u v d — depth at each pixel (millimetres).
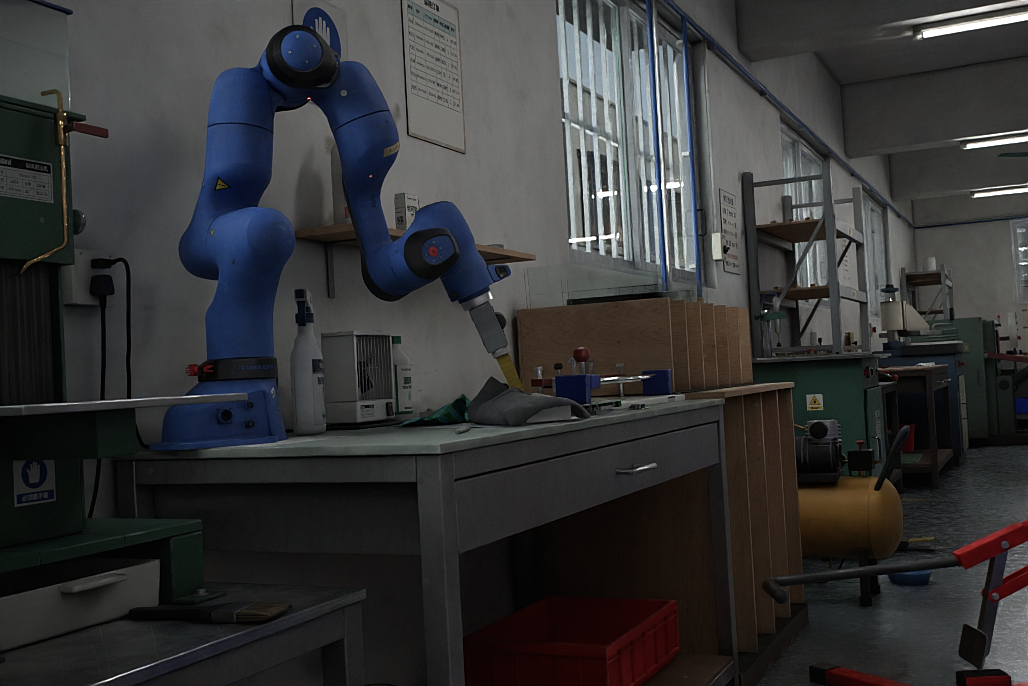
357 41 2544
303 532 1675
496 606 2997
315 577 2277
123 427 1265
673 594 2971
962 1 5434
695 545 2944
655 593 2993
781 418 3728
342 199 2292
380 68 2628
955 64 8621
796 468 3715
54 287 1408
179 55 2006
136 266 1878
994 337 10294
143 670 1085
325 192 2393
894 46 8028
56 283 1407
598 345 3069
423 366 2724
